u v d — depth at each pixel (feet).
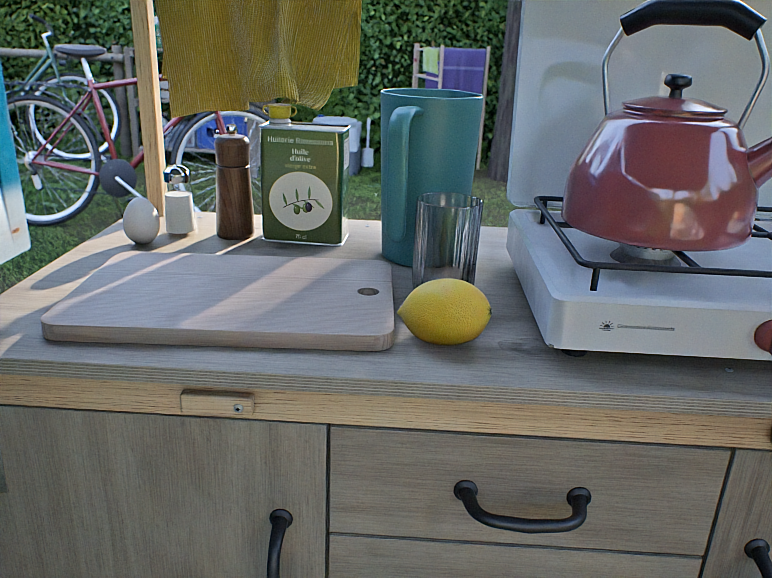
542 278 1.919
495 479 1.869
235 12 2.684
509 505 1.898
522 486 1.873
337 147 2.616
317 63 2.711
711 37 2.592
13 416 1.866
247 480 1.908
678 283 2.001
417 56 17.749
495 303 2.237
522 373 1.777
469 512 1.797
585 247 2.312
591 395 1.705
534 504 1.893
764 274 1.783
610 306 1.757
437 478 1.876
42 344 1.823
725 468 1.823
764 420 1.760
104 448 1.890
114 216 12.563
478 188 16.384
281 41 2.608
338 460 1.870
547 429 1.799
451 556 1.972
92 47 11.295
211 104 2.801
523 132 2.685
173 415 1.848
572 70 2.634
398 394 1.729
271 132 2.623
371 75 18.656
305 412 1.814
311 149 2.628
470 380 1.730
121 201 13.814
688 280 2.031
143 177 16.032
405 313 1.908
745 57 2.601
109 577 2.059
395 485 1.891
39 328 1.916
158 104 2.940
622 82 2.635
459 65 17.731
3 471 1.929
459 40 18.743
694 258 2.243
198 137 17.463
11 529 2.010
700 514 1.880
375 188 15.922
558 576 1.981
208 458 1.887
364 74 19.039
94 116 19.474
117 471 1.917
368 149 18.316
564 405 1.719
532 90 2.653
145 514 1.967
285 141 2.629
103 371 1.744
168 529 1.983
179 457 1.890
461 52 17.620
